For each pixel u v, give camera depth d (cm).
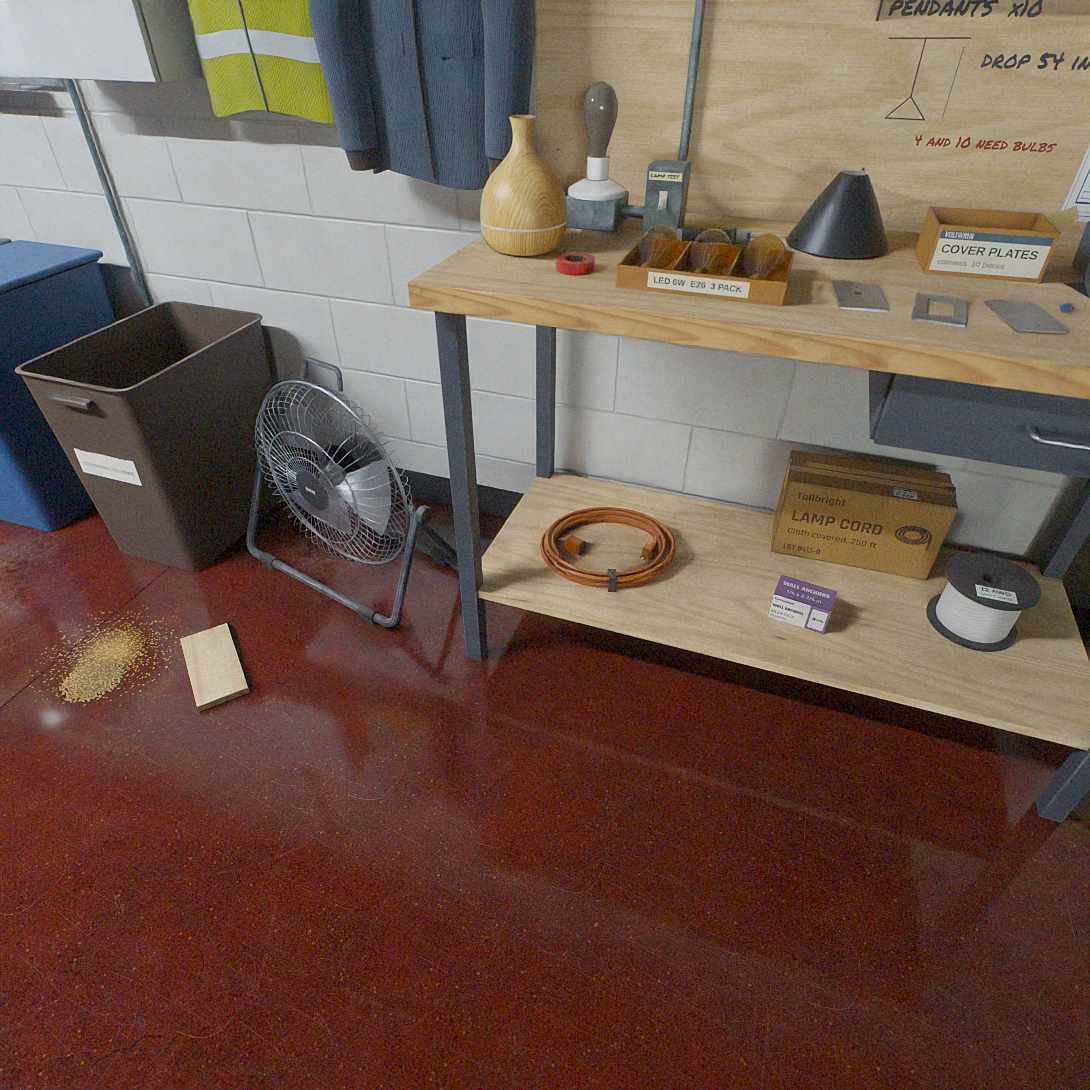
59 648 171.9
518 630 176.7
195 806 138.7
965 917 122.1
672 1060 105.8
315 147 166.7
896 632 145.2
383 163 152.8
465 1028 109.1
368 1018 110.1
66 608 183.0
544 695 160.4
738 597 153.5
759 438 171.6
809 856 130.7
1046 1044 107.4
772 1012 110.8
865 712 156.7
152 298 211.8
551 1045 107.3
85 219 202.8
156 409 166.2
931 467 161.4
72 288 195.3
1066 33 111.5
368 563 185.0
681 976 114.8
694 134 137.0
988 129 121.6
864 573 159.8
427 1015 110.4
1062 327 95.0
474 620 160.1
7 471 194.8
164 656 169.8
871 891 125.6
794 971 115.4
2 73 182.5
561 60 137.3
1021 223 116.6
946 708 130.3
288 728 153.3
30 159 197.0
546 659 169.1
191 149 178.1
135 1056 106.2
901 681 134.9
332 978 114.6
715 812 137.6
